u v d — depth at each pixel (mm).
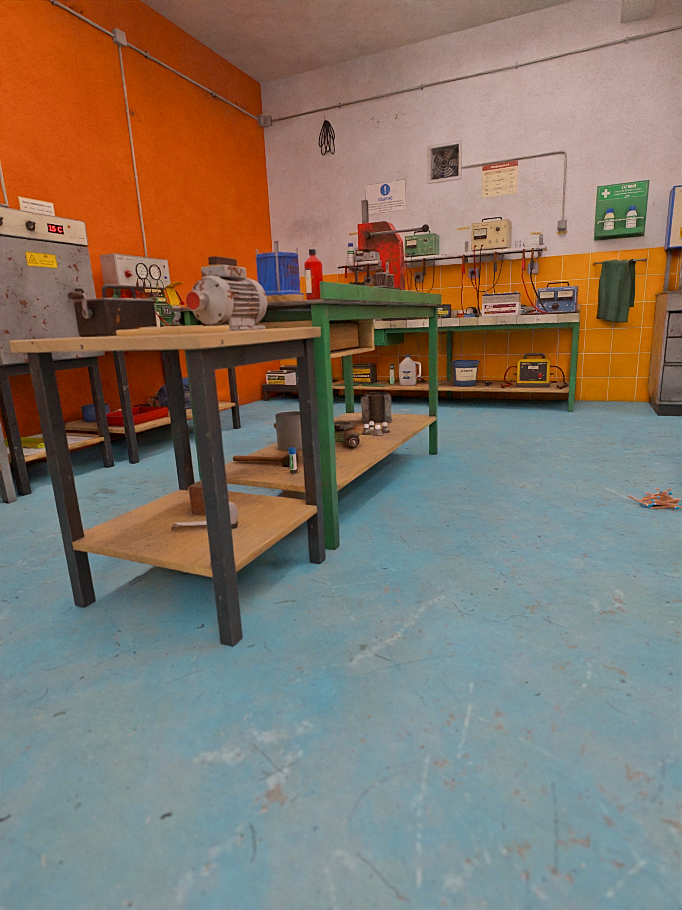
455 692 1067
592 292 4247
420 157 4542
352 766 900
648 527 1830
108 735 992
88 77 3303
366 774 883
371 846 762
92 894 713
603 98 3918
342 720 1005
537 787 845
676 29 3646
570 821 787
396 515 2040
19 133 2932
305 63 4614
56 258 2500
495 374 4716
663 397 3650
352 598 1444
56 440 1342
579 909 671
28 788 883
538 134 4143
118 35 3436
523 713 1003
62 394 3276
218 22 3936
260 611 1398
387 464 2762
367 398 2734
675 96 3745
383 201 4756
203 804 840
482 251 4255
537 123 4128
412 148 4551
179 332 1092
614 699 1029
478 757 908
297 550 1764
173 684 1126
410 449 3057
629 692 1046
